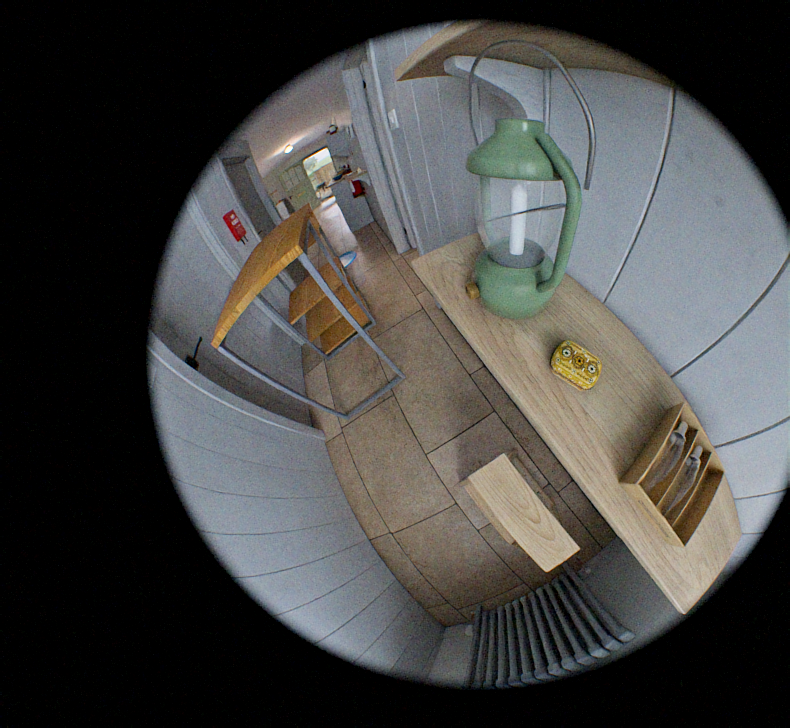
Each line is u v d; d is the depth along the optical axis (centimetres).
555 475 93.2
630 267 20.3
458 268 32.7
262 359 83.6
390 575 62.7
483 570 69.0
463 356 129.3
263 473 43.2
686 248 12.0
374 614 28.8
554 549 38.2
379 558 69.2
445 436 107.3
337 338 136.0
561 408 21.3
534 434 104.8
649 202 12.9
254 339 80.0
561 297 28.5
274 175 228.2
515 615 38.5
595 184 16.8
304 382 127.3
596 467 17.8
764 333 5.8
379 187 122.7
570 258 28.8
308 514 53.1
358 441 106.5
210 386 30.3
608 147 11.5
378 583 50.8
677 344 18.7
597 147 12.5
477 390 118.6
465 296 29.5
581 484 18.1
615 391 21.5
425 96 20.4
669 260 14.8
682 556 8.1
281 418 73.9
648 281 18.9
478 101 16.5
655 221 13.6
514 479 49.9
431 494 92.2
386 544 76.1
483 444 104.3
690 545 8.6
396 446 105.2
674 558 8.6
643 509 13.6
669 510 12.6
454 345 133.4
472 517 85.6
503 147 10.4
